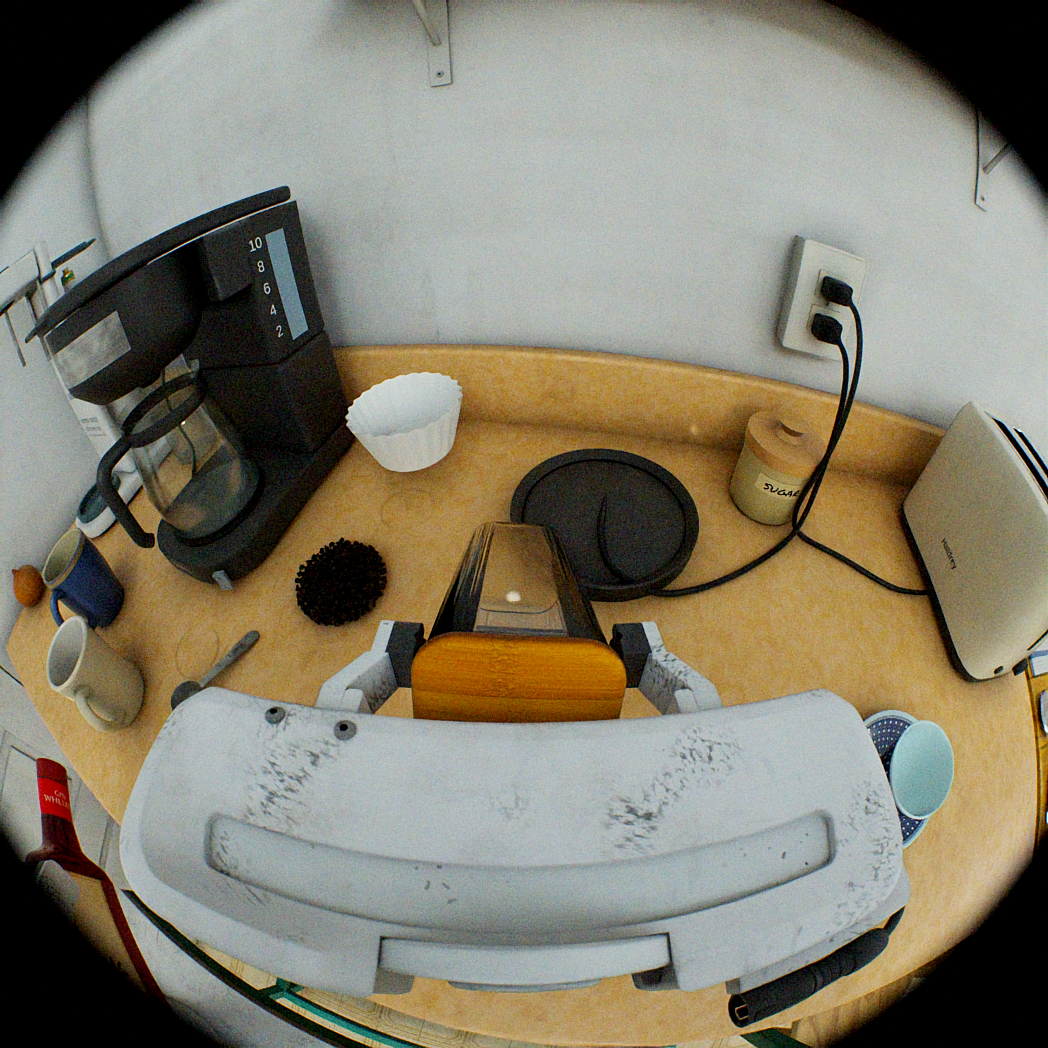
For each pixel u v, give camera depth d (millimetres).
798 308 330
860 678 279
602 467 450
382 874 61
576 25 187
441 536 415
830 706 92
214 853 53
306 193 355
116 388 218
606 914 55
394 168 331
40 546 387
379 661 123
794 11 97
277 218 286
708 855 64
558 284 411
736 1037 323
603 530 384
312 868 58
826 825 63
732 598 351
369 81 247
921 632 295
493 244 389
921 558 339
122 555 407
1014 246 149
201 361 378
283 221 295
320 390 432
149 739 250
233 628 342
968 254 206
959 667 247
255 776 73
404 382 448
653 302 402
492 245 390
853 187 233
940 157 144
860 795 65
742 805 71
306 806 69
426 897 57
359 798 74
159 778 60
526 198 345
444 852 65
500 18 187
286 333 356
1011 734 177
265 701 94
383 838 66
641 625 141
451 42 213
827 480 450
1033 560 162
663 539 381
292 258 327
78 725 234
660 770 83
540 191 337
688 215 322
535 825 72
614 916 54
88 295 148
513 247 388
